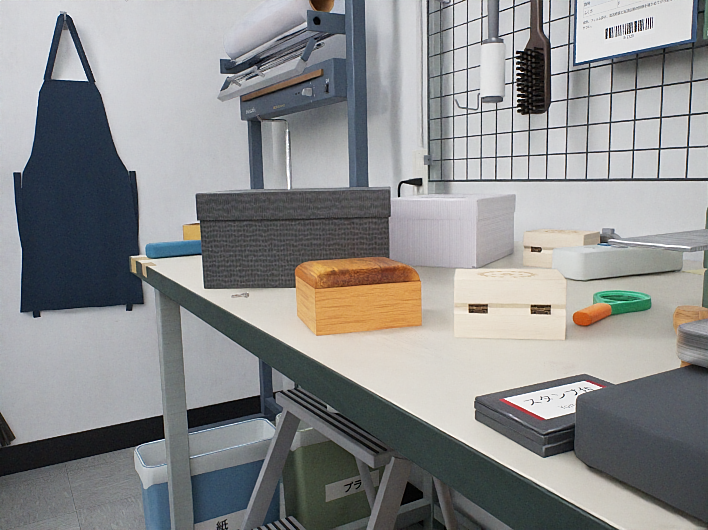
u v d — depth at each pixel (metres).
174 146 2.379
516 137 1.372
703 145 1.011
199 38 2.380
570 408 0.363
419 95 1.648
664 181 1.076
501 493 0.329
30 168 2.129
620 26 1.036
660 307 0.690
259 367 2.491
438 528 1.685
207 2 2.380
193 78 2.386
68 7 2.149
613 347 0.540
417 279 0.624
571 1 1.211
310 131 2.259
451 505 1.152
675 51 0.972
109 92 2.244
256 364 2.651
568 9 1.219
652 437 0.279
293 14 1.691
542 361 0.505
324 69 1.695
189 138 2.404
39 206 2.155
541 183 1.321
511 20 1.353
